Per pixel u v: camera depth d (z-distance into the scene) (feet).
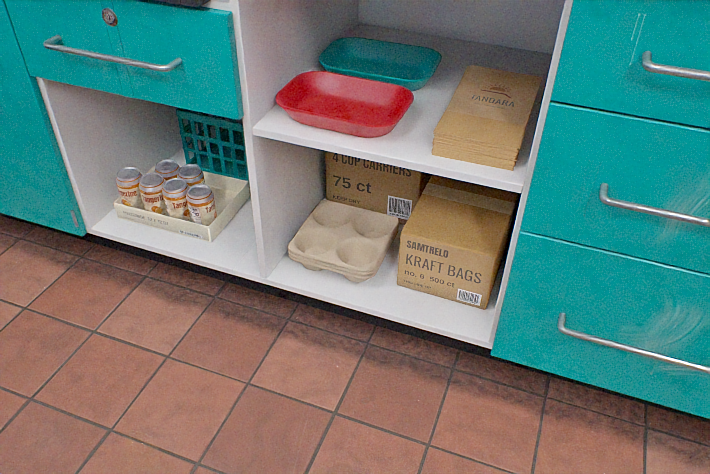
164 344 4.800
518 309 3.977
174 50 3.733
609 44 2.834
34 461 4.036
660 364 3.830
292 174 4.792
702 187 3.075
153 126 5.715
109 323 4.960
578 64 2.936
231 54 3.607
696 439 4.227
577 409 4.396
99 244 5.678
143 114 5.538
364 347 4.799
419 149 3.805
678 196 3.147
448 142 3.676
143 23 3.696
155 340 4.830
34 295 5.179
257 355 4.731
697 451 4.157
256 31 3.740
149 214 5.182
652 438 4.227
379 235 5.118
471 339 4.397
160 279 5.341
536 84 4.157
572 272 3.657
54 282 5.311
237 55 3.680
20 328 4.902
